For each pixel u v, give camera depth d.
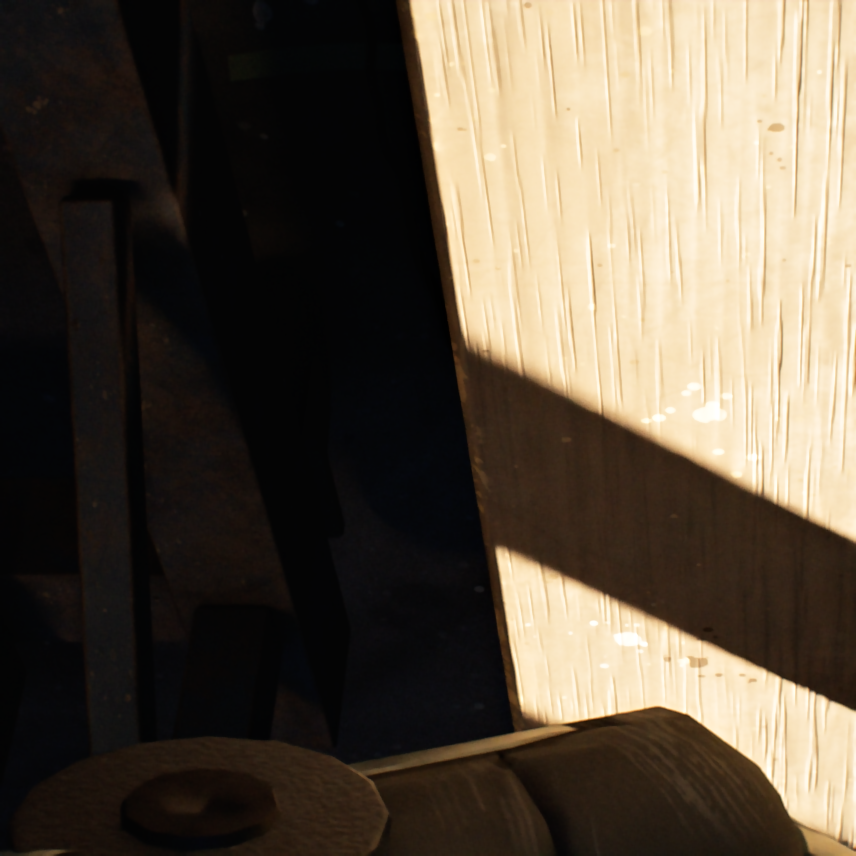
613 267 0.324
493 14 0.288
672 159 0.306
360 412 1.696
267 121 1.460
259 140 1.474
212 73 1.430
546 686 0.418
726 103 0.297
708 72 0.293
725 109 0.298
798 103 0.296
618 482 0.365
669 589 0.389
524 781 0.099
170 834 0.091
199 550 1.377
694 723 0.105
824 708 0.415
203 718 1.371
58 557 1.440
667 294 0.328
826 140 0.301
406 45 0.297
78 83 1.071
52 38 1.049
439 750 0.103
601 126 0.302
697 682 0.412
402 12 0.292
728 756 0.103
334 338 1.629
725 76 0.293
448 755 0.102
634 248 0.321
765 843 0.101
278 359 1.370
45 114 1.089
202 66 1.183
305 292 1.536
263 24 1.393
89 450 1.131
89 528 1.138
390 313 1.601
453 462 1.736
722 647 0.402
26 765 2.180
